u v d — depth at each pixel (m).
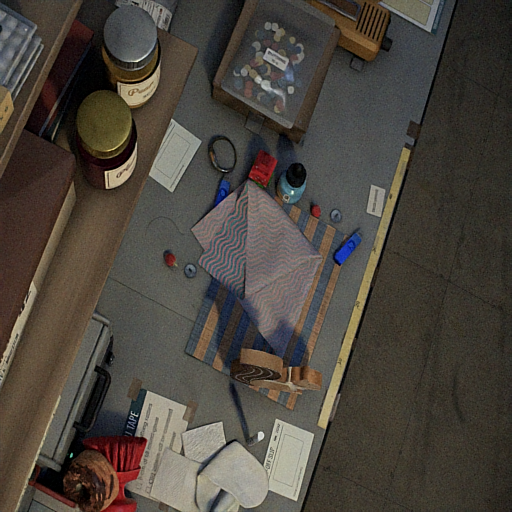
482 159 2.574
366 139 1.565
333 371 1.450
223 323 1.435
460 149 2.569
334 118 1.565
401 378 2.364
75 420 1.217
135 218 1.457
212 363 1.416
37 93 0.651
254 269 1.459
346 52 1.603
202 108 1.526
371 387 2.344
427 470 2.313
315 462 1.407
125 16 0.880
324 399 1.435
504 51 2.684
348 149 1.554
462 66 2.642
